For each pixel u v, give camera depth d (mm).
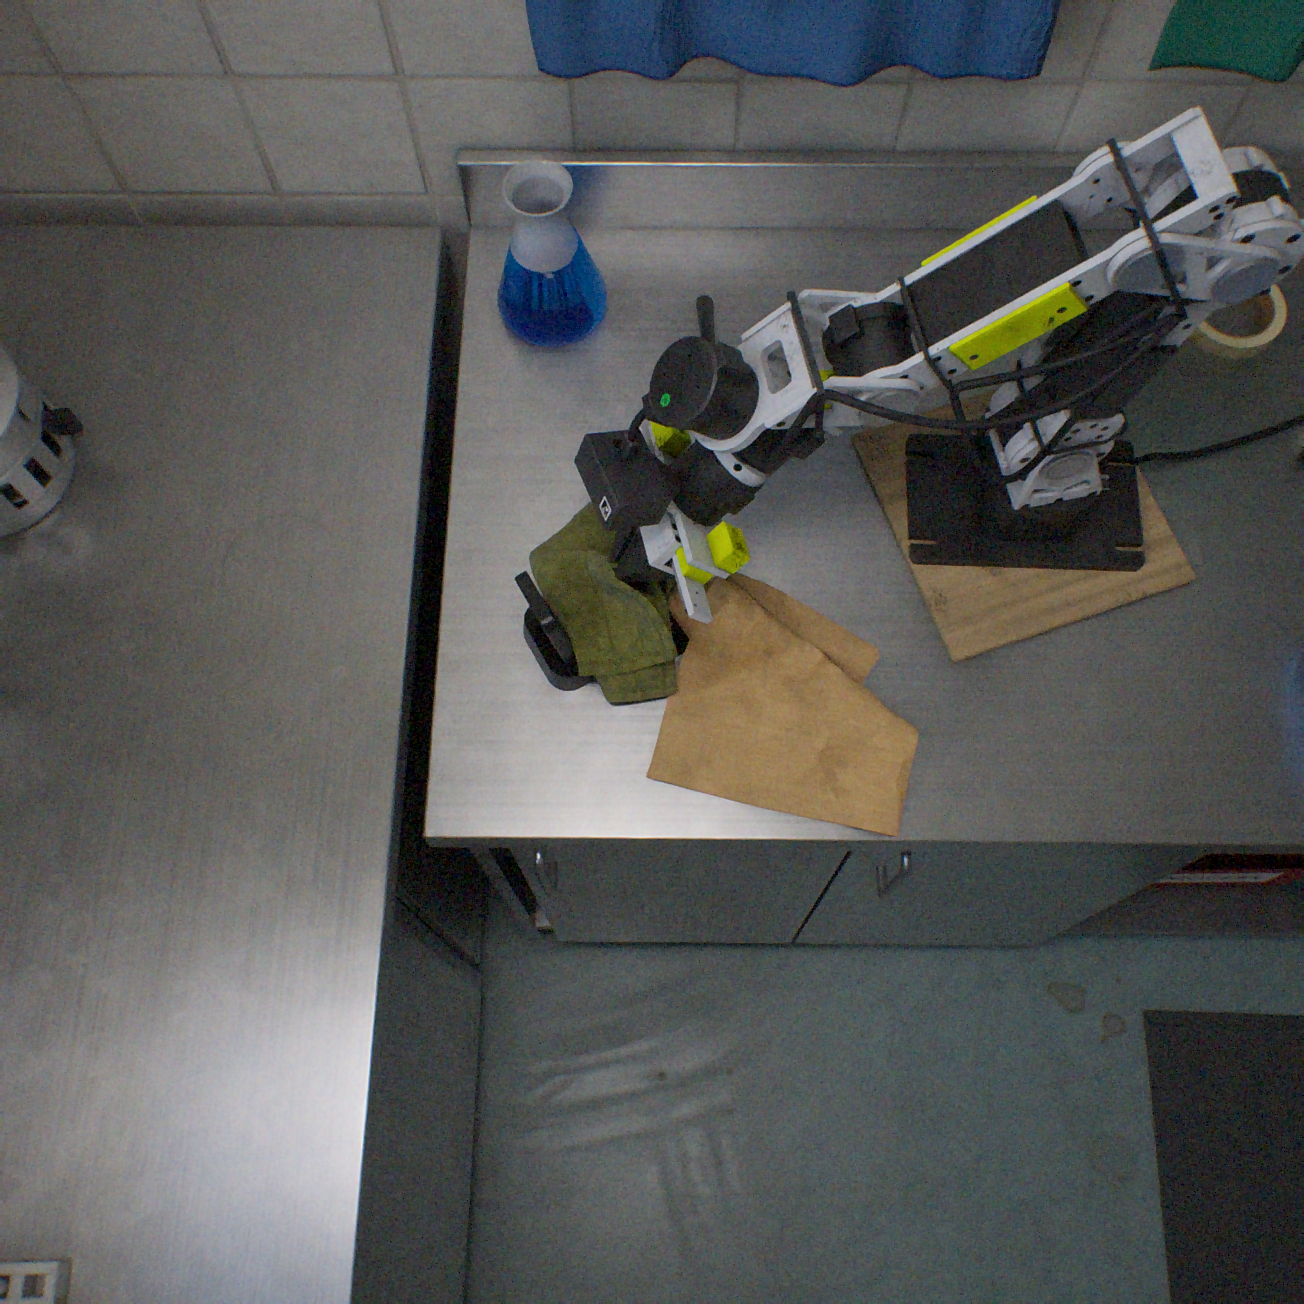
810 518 1183
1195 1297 1757
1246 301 1266
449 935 1552
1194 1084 1855
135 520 1184
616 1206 1804
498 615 1149
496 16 1083
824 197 1255
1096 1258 1779
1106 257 782
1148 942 1931
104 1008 1030
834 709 1089
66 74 1149
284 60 1130
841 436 1213
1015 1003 1900
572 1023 1892
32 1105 1004
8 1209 977
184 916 1055
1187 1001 1901
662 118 1190
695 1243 1787
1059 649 1136
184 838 1078
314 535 1178
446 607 1152
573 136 1213
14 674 1131
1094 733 1109
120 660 1135
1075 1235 1789
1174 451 1206
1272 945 1929
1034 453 1011
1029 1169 1820
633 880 1390
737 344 1250
